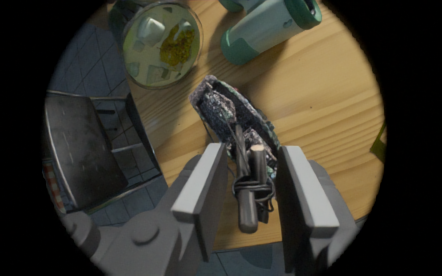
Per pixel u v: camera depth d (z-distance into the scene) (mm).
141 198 1308
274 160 94
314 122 155
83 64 1448
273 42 119
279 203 53
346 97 141
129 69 141
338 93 144
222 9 175
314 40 145
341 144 148
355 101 138
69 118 397
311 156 160
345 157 147
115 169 440
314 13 93
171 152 224
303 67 153
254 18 111
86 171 374
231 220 202
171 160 226
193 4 187
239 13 169
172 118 217
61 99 390
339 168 150
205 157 52
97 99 526
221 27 178
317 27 142
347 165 147
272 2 95
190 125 208
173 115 216
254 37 120
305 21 89
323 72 146
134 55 136
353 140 143
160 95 220
